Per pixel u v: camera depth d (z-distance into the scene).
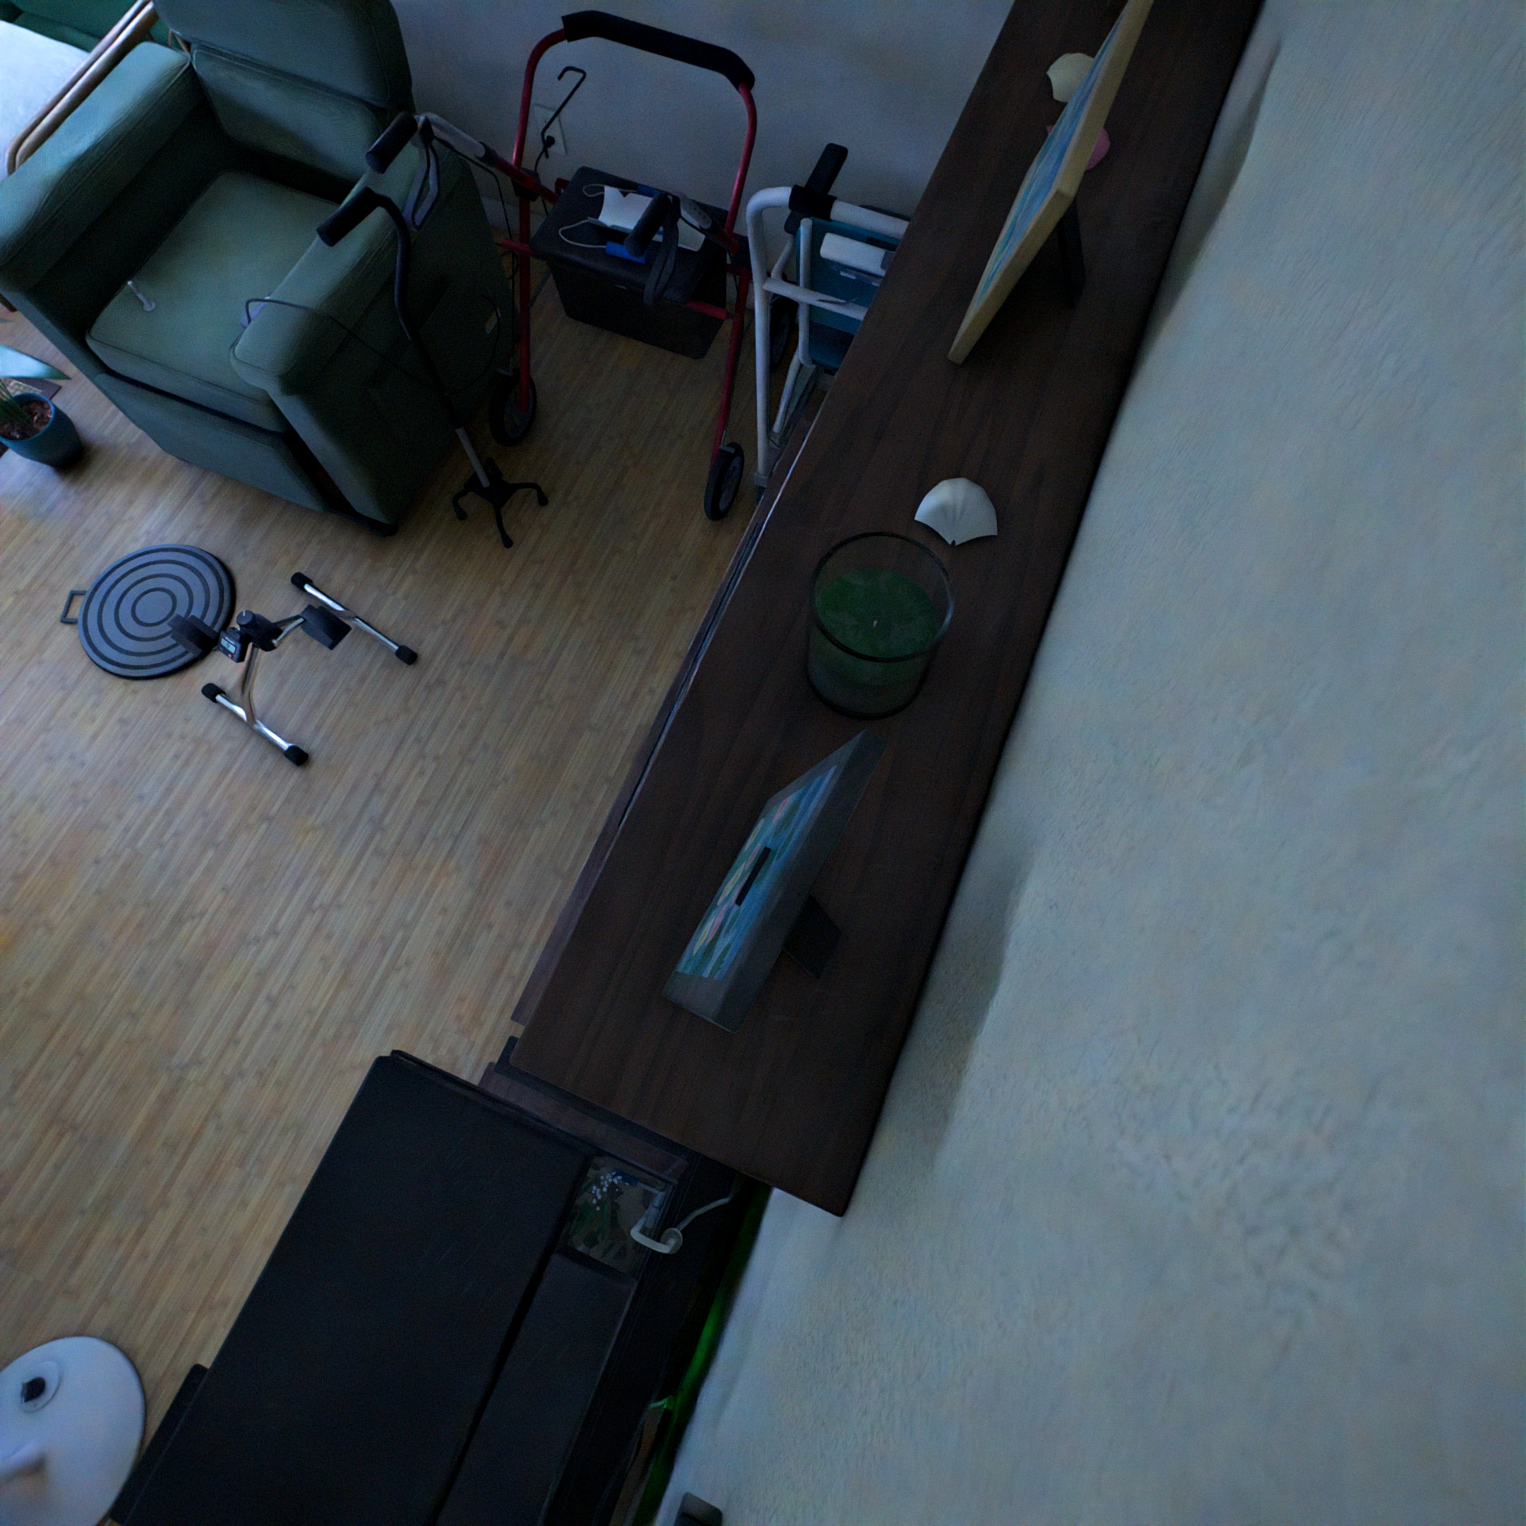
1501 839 0.101
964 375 0.649
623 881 0.523
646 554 2.291
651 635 2.211
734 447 2.182
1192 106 0.742
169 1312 1.723
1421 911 0.109
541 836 2.038
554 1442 0.687
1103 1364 0.144
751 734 0.554
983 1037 0.312
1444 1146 0.092
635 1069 0.488
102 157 1.889
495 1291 0.721
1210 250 0.494
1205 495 0.293
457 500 2.263
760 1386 0.546
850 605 0.525
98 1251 1.759
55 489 2.364
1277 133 0.429
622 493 2.354
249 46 1.862
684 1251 1.117
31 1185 1.799
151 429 2.103
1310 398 0.225
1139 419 0.514
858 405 0.640
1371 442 0.178
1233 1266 0.119
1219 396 0.329
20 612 2.240
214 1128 1.831
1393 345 0.186
